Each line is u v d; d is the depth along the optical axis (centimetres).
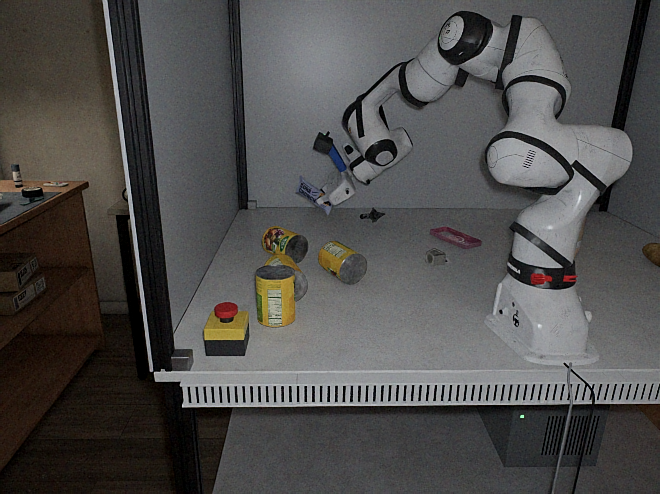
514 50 94.1
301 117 168.6
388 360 87.6
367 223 162.6
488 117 170.5
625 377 84.4
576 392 84.1
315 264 128.9
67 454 169.7
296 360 87.2
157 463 166.5
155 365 82.8
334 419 153.3
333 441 144.4
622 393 84.3
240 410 156.6
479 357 88.9
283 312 97.2
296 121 169.0
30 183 201.1
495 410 142.4
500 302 99.4
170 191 92.8
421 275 123.2
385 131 135.0
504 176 86.6
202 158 119.0
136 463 166.4
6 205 169.6
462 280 120.7
